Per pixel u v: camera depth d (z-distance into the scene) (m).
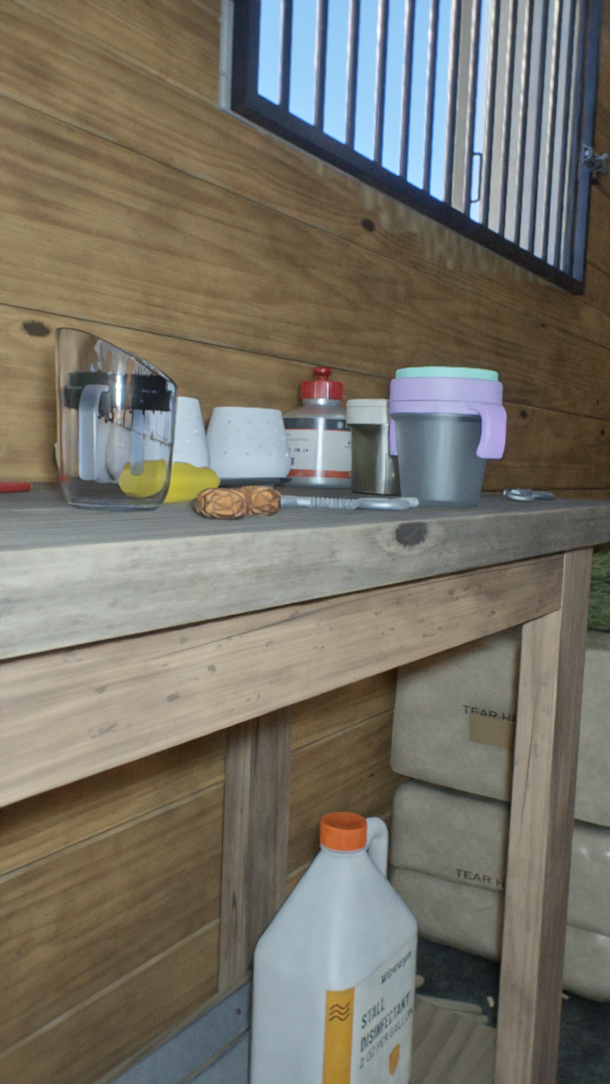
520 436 2.008
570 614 0.882
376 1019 0.819
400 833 1.537
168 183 1.039
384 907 0.847
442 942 1.515
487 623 0.710
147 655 0.393
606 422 2.538
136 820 1.089
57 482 0.871
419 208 1.466
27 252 0.887
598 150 2.284
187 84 1.051
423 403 0.690
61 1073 1.017
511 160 2.174
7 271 0.870
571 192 2.050
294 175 1.237
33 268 0.894
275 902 1.151
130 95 0.980
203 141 1.082
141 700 0.393
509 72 1.708
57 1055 1.010
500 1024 0.916
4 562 0.292
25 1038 0.974
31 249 0.890
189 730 0.421
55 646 0.314
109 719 0.378
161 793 1.118
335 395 1.012
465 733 1.485
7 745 0.335
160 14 1.007
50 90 0.894
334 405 1.015
